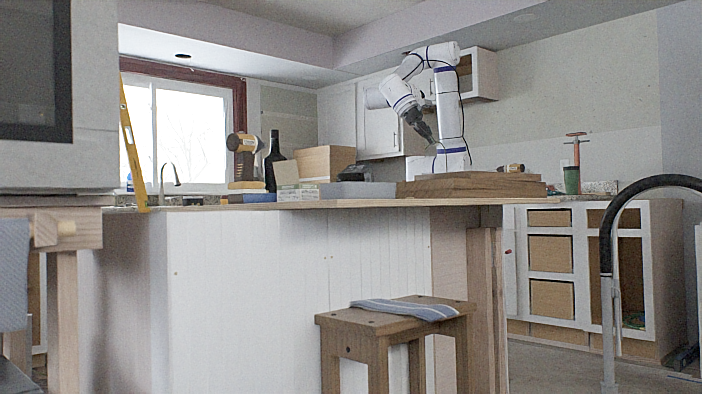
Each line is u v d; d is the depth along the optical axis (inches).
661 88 132.06
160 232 45.79
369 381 50.22
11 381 44.52
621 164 139.04
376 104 93.69
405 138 180.23
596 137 143.72
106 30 39.76
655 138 133.09
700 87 125.95
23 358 55.94
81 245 41.64
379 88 88.29
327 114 206.74
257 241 51.00
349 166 65.43
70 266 42.42
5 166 35.03
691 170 127.37
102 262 57.43
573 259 124.67
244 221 50.08
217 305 47.86
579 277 122.50
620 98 139.17
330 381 54.38
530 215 131.38
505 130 163.91
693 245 127.11
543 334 132.14
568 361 117.10
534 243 130.63
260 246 51.22
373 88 94.04
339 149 185.56
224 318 48.30
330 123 205.44
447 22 147.24
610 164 141.07
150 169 169.20
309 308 55.09
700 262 103.32
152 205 141.55
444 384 76.38
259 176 190.89
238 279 49.43
